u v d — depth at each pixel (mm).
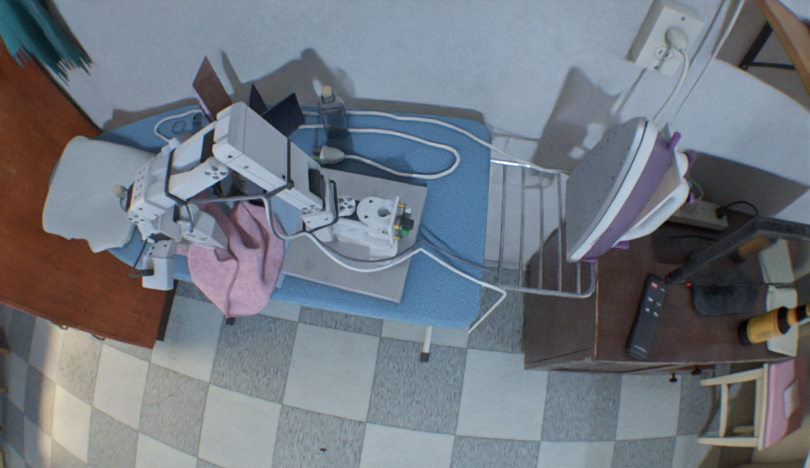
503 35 507
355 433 1195
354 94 689
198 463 1152
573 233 477
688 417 1104
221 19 536
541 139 716
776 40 312
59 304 781
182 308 1381
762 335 526
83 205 579
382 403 1230
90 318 910
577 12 435
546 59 530
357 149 594
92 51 594
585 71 531
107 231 545
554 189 876
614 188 364
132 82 698
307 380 1269
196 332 1343
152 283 381
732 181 660
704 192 732
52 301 754
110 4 481
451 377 1252
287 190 362
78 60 570
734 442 827
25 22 421
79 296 864
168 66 649
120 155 595
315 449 1176
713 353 606
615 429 1131
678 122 565
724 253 450
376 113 613
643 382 1184
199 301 1389
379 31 541
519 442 1151
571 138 692
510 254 1313
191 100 753
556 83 571
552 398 1199
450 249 527
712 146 588
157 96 745
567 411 1176
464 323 491
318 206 401
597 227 427
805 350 835
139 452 1157
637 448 1091
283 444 1184
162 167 342
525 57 537
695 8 352
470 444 1161
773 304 613
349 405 1232
